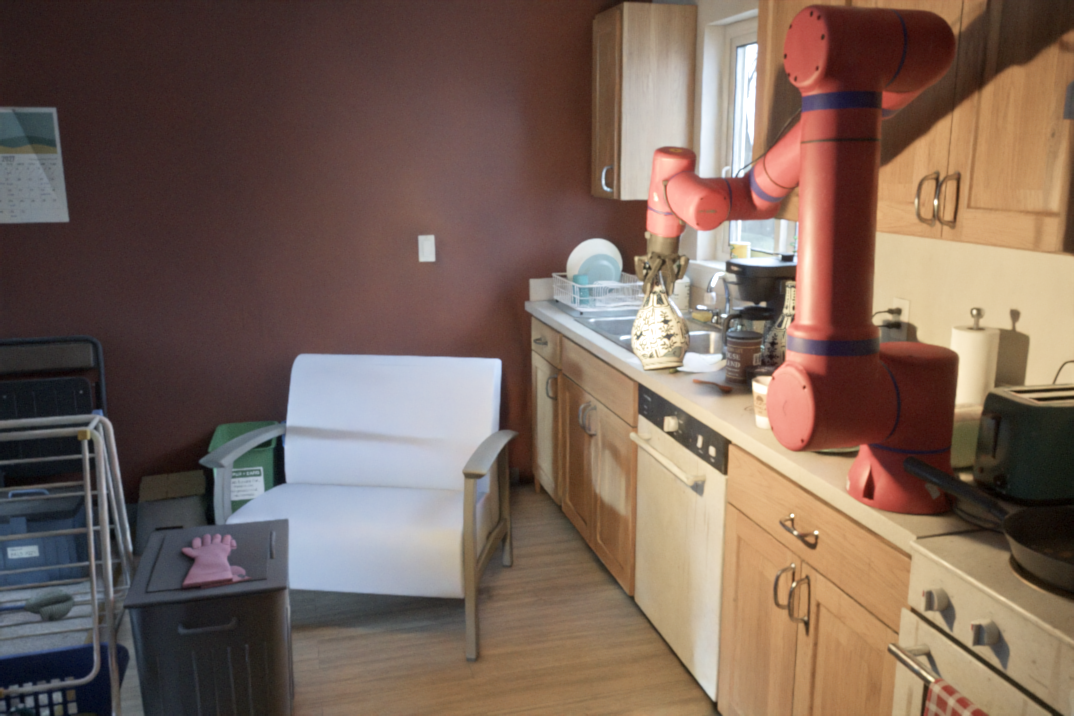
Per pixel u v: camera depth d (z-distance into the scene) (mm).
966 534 1555
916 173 1943
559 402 3736
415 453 3236
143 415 3889
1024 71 1641
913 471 1599
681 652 2650
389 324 4083
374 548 2775
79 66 3551
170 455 3954
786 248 3356
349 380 3307
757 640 2178
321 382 3321
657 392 2631
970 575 1404
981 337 2073
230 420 3989
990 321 2215
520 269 4187
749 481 2165
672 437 2606
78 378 3705
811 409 1544
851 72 1475
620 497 3071
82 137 3606
